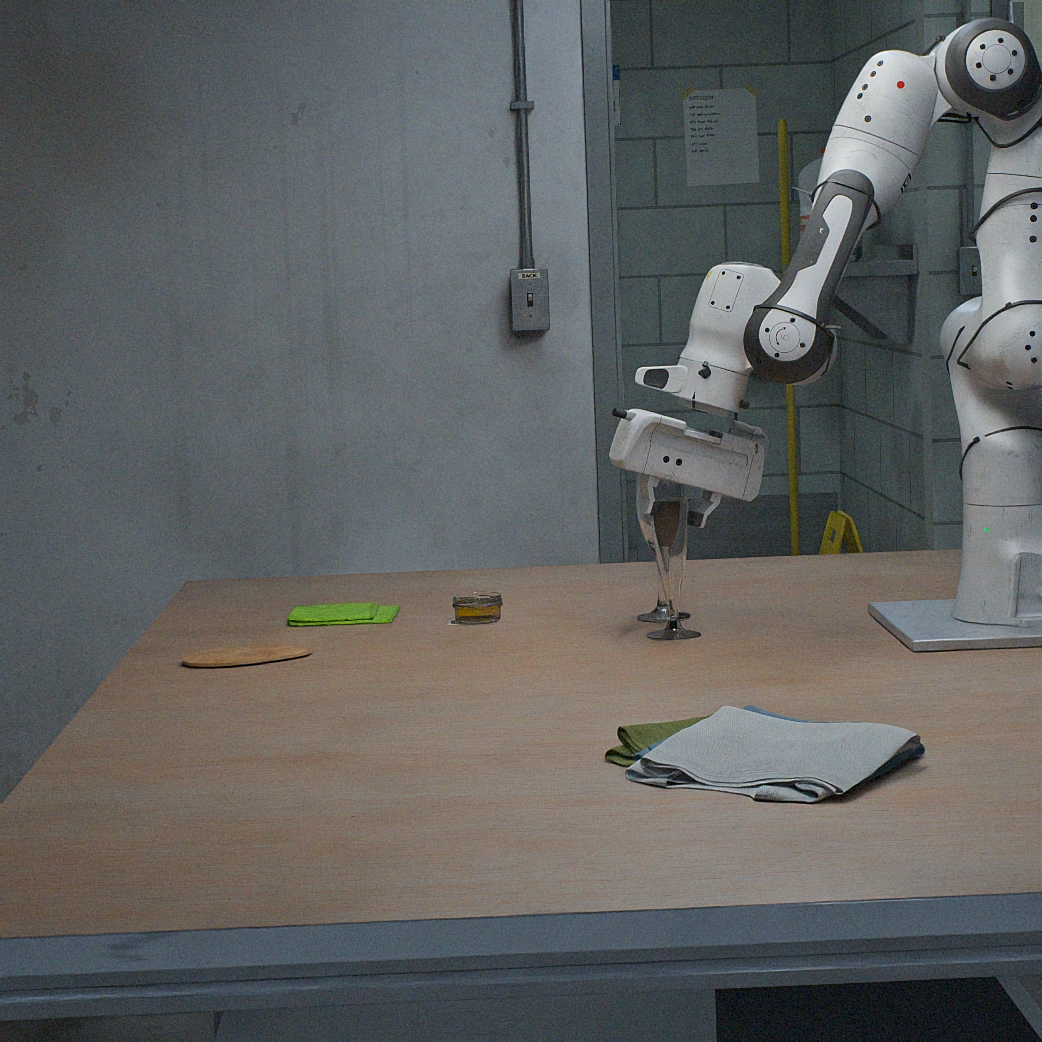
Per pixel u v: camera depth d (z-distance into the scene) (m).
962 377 2.842
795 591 3.217
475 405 4.398
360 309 4.371
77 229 4.338
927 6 5.578
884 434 6.312
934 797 2.012
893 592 3.173
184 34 4.305
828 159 2.774
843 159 2.755
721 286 2.808
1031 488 2.789
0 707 4.433
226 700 2.581
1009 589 2.784
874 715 2.365
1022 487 2.787
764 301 2.729
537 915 1.707
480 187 4.353
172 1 4.298
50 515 4.396
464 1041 3.235
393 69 4.324
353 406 4.391
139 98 4.315
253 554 4.416
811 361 2.709
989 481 2.796
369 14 4.312
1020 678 2.530
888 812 1.966
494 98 4.336
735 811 1.990
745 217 6.965
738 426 2.872
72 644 4.424
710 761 2.117
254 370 4.378
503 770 2.181
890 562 3.465
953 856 1.819
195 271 4.354
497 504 4.420
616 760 2.190
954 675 2.562
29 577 4.407
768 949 1.724
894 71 2.755
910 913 1.713
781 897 1.725
